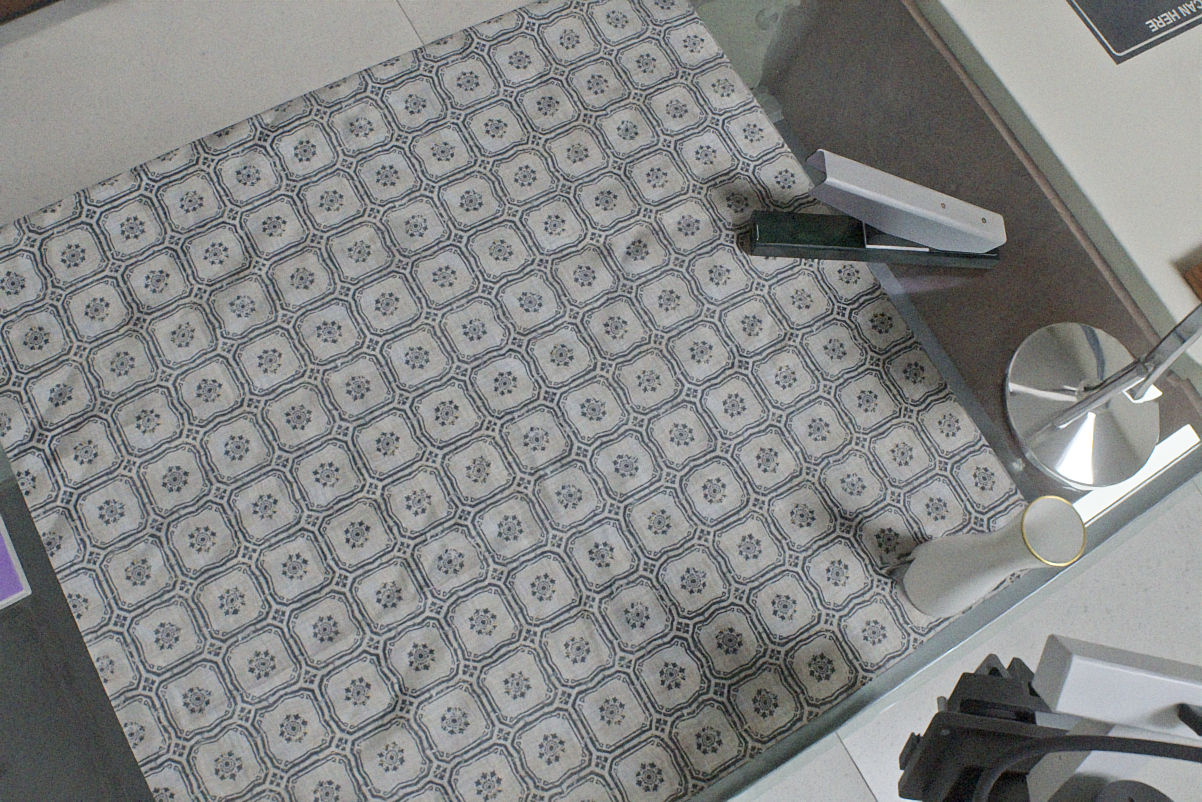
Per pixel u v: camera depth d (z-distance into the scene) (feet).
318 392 2.188
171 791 1.904
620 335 2.314
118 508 2.059
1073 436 2.322
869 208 2.224
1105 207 2.597
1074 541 1.781
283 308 2.238
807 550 2.208
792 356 2.349
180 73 5.802
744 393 2.306
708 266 2.395
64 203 2.248
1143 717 1.319
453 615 2.076
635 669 2.086
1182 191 2.648
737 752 2.057
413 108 2.433
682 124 2.511
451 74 2.473
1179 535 5.641
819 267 2.429
